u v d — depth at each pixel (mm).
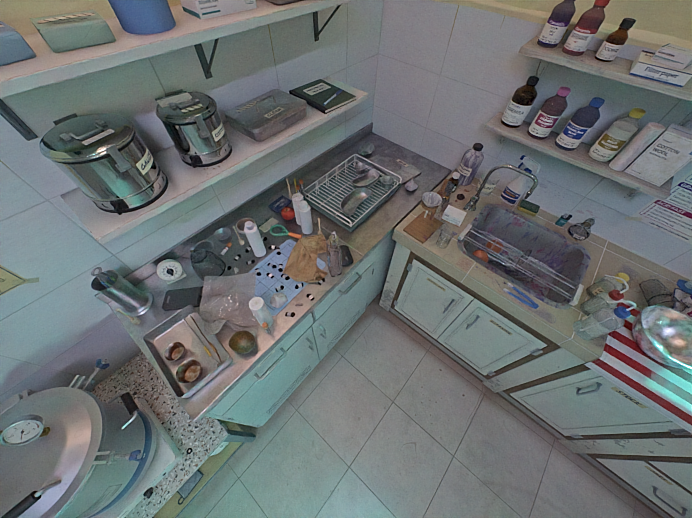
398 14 1205
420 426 1530
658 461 1102
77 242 817
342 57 1207
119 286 862
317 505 1323
